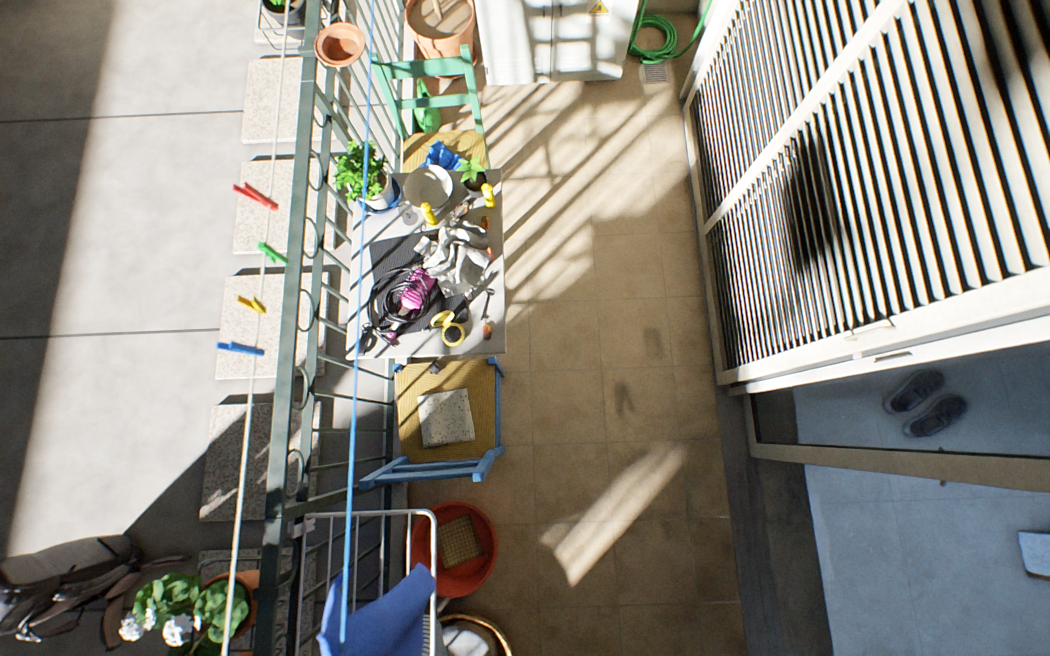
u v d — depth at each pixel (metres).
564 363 2.296
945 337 1.034
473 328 1.608
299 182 1.376
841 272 1.306
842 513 2.122
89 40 2.774
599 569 2.091
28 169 2.592
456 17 2.432
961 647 1.997
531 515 2.146
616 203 2.478
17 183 2.574
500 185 1.724
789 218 1.641
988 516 2.108
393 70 1.755
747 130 1.831
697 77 2.338
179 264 2.451
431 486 2.182
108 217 2.519
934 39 0.978
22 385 2.326
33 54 2.760
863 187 1.270
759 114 1.824
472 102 1.922
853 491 2.142
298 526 1.233
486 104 2.625
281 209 2.477
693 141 2.439
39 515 2.189
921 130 1.075
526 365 2.298
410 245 1.674
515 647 2.029
